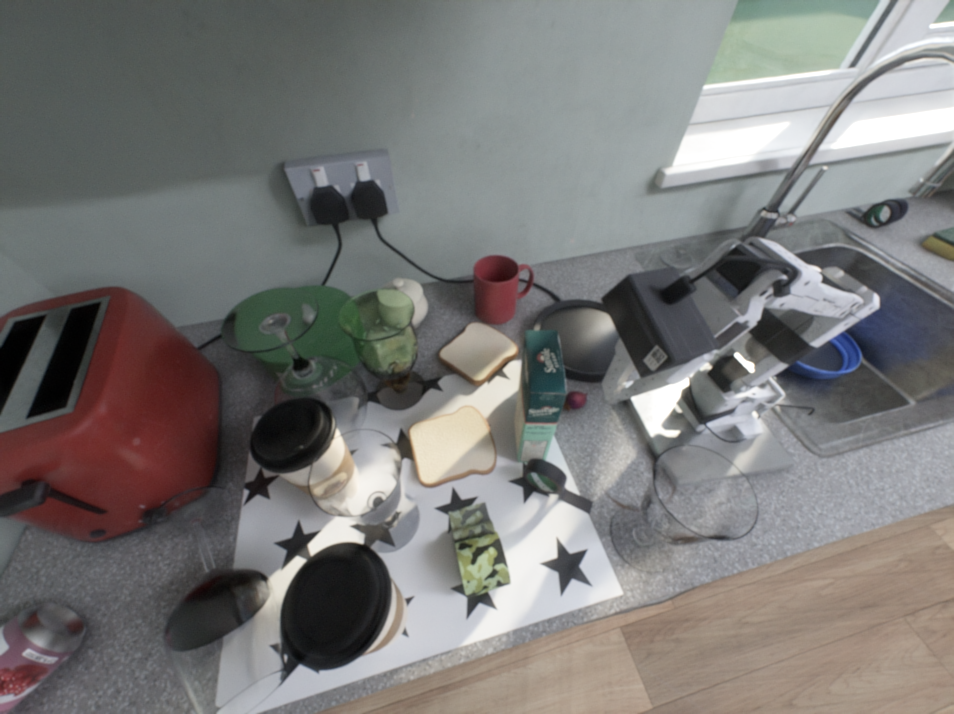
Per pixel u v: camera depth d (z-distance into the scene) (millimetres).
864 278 799
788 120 821
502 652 1100
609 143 631
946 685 1039
